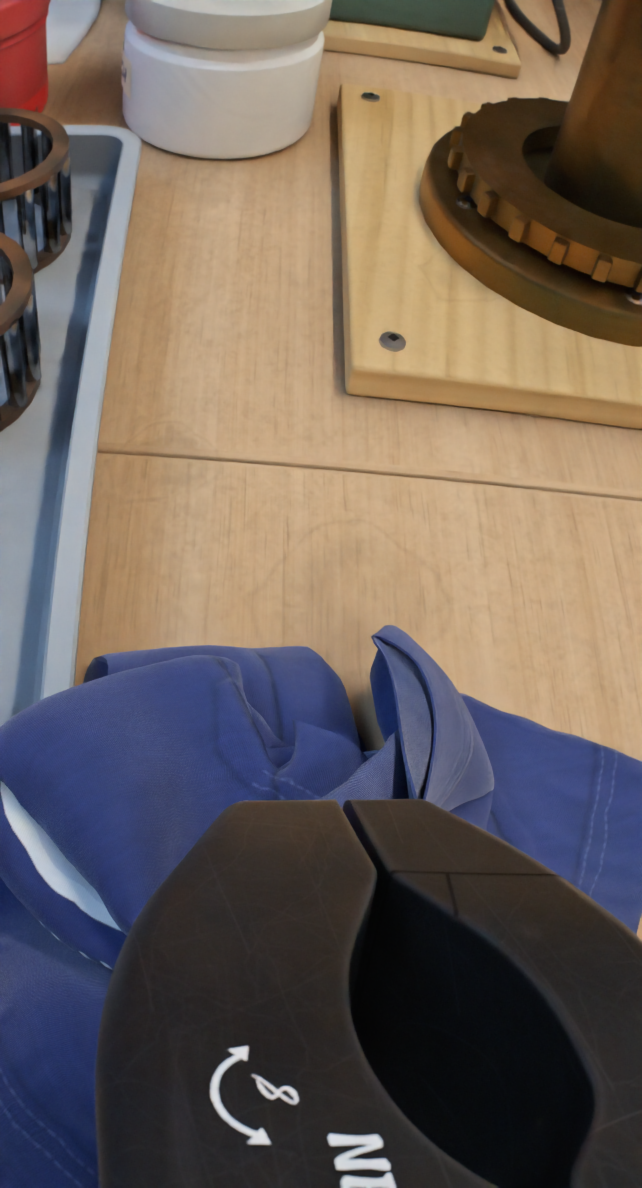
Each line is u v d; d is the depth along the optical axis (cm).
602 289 34.7
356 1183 6.8
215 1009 8.6
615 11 29.7
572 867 25.2
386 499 31.7
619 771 26.7
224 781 22.6
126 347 34.0
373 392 33.8
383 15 49.3
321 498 31.3
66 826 19.8
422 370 33.1
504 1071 9.9
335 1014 8.7
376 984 12.2
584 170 35.2
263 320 35.7
